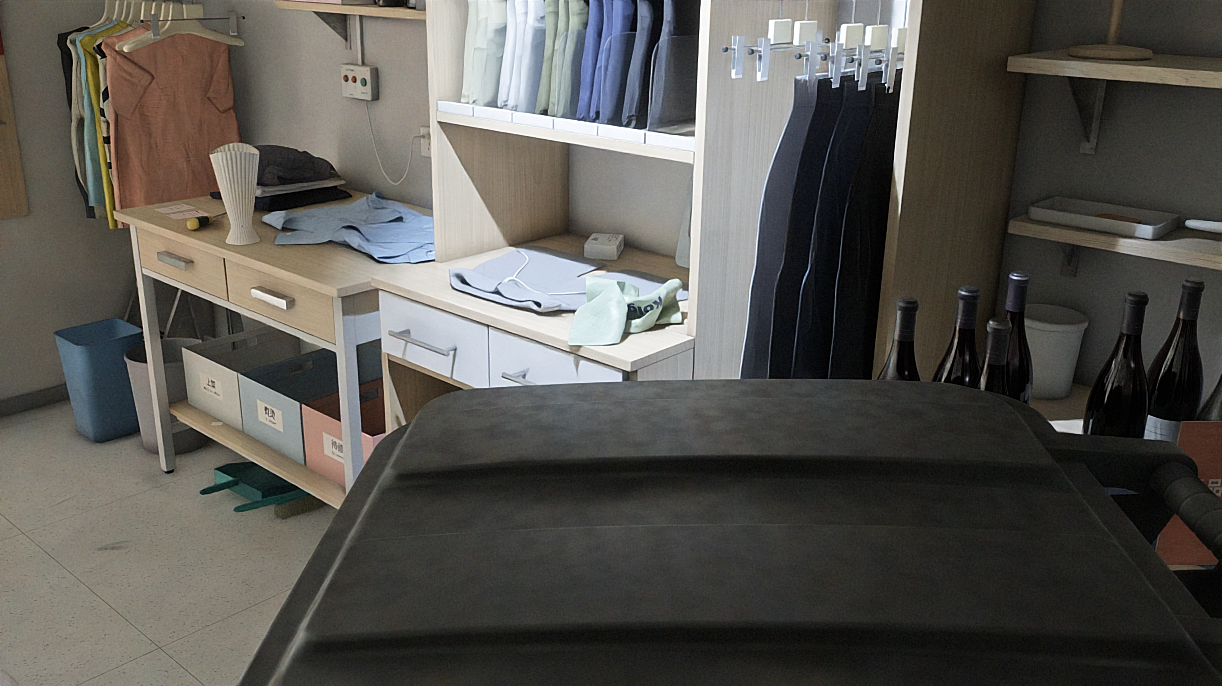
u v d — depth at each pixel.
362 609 0.719
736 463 0.900
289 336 3.720
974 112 1.927
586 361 2.120
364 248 2.783
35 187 3.831
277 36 3.688
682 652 0.677
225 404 3.330
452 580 0.742
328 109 3.589
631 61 2.204
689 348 2.165
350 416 2.700
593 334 2.145
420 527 0.850
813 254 1.835
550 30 2.336
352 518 0.961
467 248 2.706
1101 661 0.669
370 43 3.362
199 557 3.042
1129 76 1.692
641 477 0.905
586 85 2.294
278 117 3.798
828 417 0.969
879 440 0.924
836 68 1.841
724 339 2.250
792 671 0.657
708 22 1.978
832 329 1.914
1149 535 0.978
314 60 3.578
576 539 0.781
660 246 2.757
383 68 3.347
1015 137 2.086
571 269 2.590
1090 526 0.837
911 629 0.670
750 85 2.113
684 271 2.614
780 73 2.178
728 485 0.887
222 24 3.900
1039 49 2.036
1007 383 1.791
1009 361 1.787
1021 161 2.107
